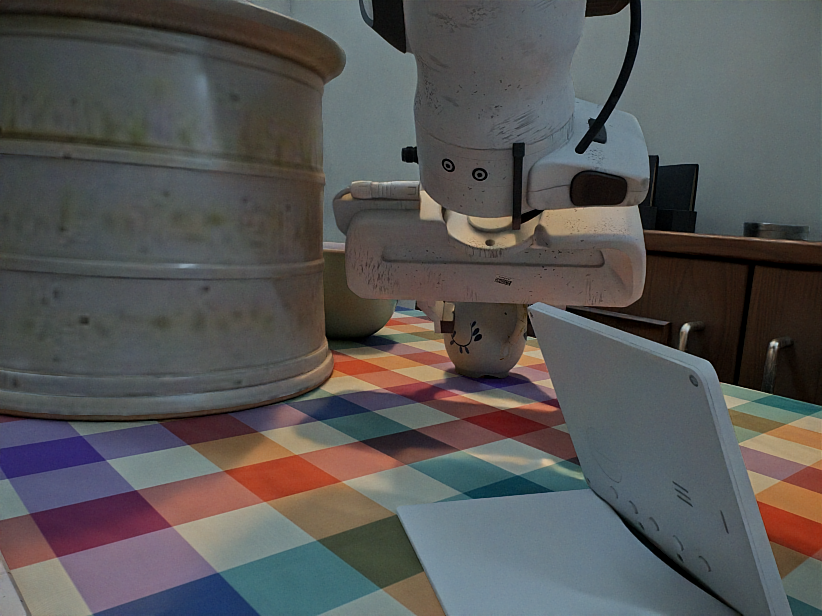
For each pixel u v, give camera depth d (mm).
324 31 1699
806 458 393
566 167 353
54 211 361
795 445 416
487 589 225
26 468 302
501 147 338
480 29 295
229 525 262
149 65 362
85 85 356
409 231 422
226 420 385
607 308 780
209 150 380
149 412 371
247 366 407
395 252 441
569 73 341
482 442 378
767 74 922
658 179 912
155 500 279
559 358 273
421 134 362
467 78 315
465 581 229
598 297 446
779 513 312
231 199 391
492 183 355
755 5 931
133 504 274
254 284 408
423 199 432
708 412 181
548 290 447
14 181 363
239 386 403
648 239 731
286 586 224
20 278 367
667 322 721
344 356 569
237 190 393
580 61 1141
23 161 361
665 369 194
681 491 217
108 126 360
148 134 365
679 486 218
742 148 949
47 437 340
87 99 357
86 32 354
